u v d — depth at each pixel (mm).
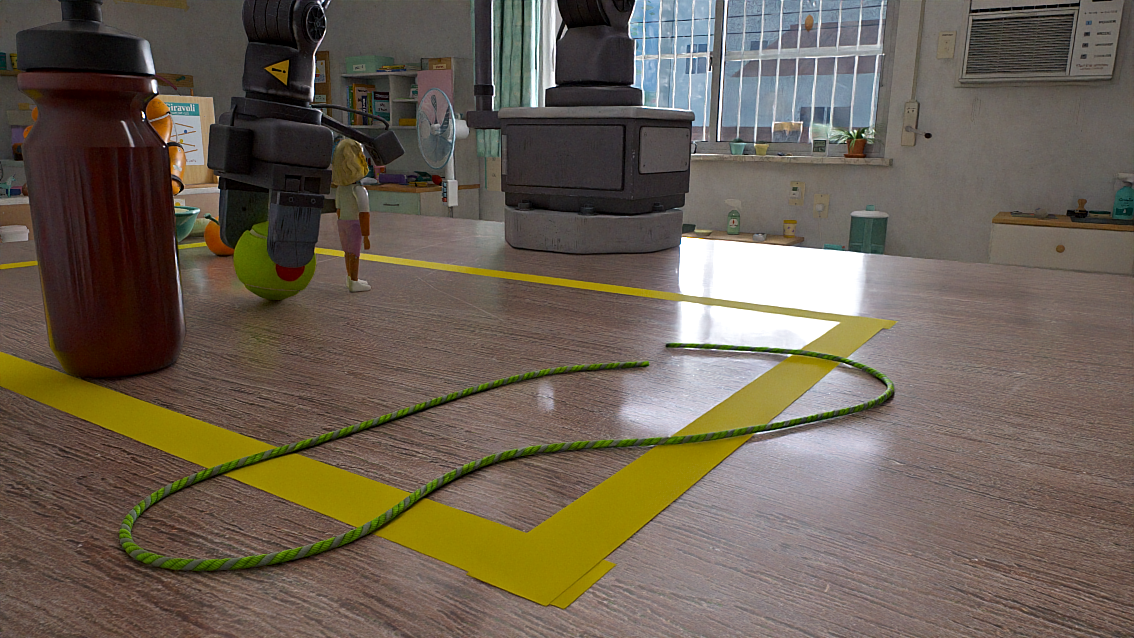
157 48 5212
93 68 423
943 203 3731
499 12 4346
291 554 267
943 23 3594
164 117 3096
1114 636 233
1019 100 3495
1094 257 3124
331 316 628
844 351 542
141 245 451
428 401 419
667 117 999
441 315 637
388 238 1102
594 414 414
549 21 4420
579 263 906
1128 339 587
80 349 449
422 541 282
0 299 676
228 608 242
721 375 485
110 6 4929
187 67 5403
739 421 406
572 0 993
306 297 700
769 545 283
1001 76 3392
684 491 325
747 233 4191
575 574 262
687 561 272
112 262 443
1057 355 540
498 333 581
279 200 620
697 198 4375
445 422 400
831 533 292
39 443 367
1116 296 750
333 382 462
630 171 954
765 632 233
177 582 255
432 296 711
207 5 5466
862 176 3899
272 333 573
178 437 376
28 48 419
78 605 242
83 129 429
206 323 600
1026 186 3541
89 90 423
